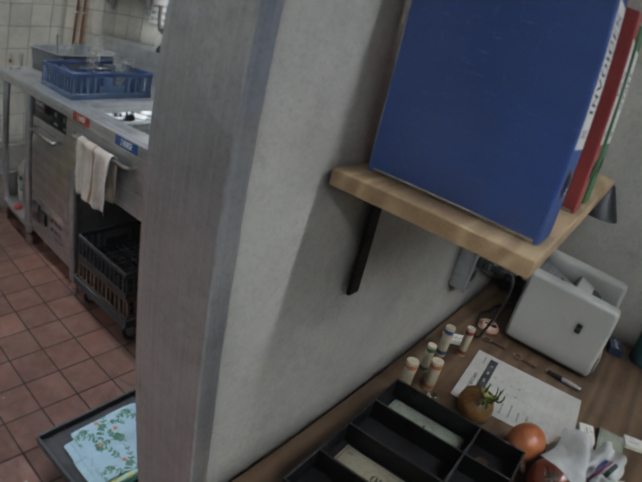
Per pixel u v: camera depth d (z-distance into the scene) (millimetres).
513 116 452
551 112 428
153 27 2368
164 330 533
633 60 617
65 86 1871
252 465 741
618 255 1332
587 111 412
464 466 780
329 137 529
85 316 2063
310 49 443
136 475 1282
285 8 394
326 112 505
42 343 1830
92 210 2168
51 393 1617
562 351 1151
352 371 901
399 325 999
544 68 422
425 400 896
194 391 525
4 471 1266
